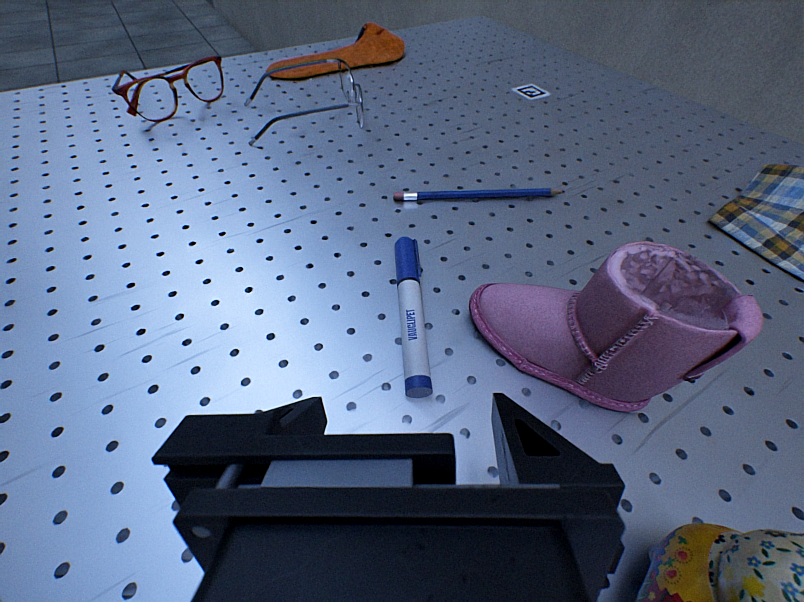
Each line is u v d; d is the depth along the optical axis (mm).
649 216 338
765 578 113
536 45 625
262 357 236
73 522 177
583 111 471
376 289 274
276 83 501
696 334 153
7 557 168
